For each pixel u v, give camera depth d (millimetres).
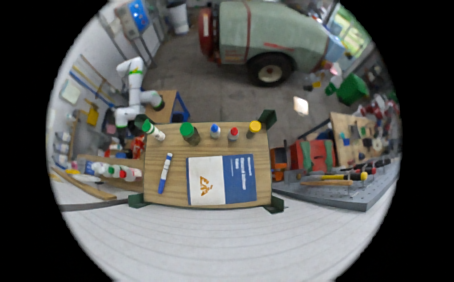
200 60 2448
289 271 67
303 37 1104
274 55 1476
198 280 68
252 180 366
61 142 553
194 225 224
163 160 387
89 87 908
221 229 208
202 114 2077
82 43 515
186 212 313
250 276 73
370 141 1012
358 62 1684
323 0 1548
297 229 162
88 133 1025
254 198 351
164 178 359
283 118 2074
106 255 55
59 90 427
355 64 1832
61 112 526
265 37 1247
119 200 291
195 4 3553
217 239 166
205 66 2389
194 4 3545
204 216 288
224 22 1132
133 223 174
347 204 160
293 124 2047
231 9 1041
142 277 51
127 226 152
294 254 95
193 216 283
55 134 430
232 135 361
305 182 409
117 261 56
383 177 164
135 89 815
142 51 2033
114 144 1008
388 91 924
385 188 106
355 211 129
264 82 2092
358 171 285
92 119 1072
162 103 1280
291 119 2072
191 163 379
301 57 1417
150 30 2049
